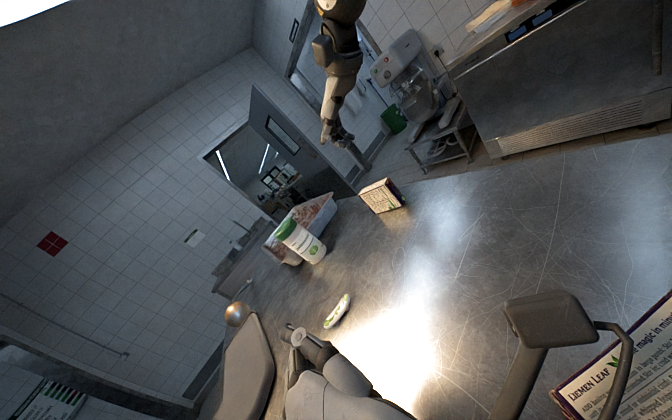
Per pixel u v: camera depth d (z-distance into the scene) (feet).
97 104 4.672
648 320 0.200
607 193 0.478
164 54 5.312
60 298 4.920
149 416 5.833
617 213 0.434
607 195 0.475
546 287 0.465
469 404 0.423
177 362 6.465
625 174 0.465
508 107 3.237
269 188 41.439
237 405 0.951
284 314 1.417
